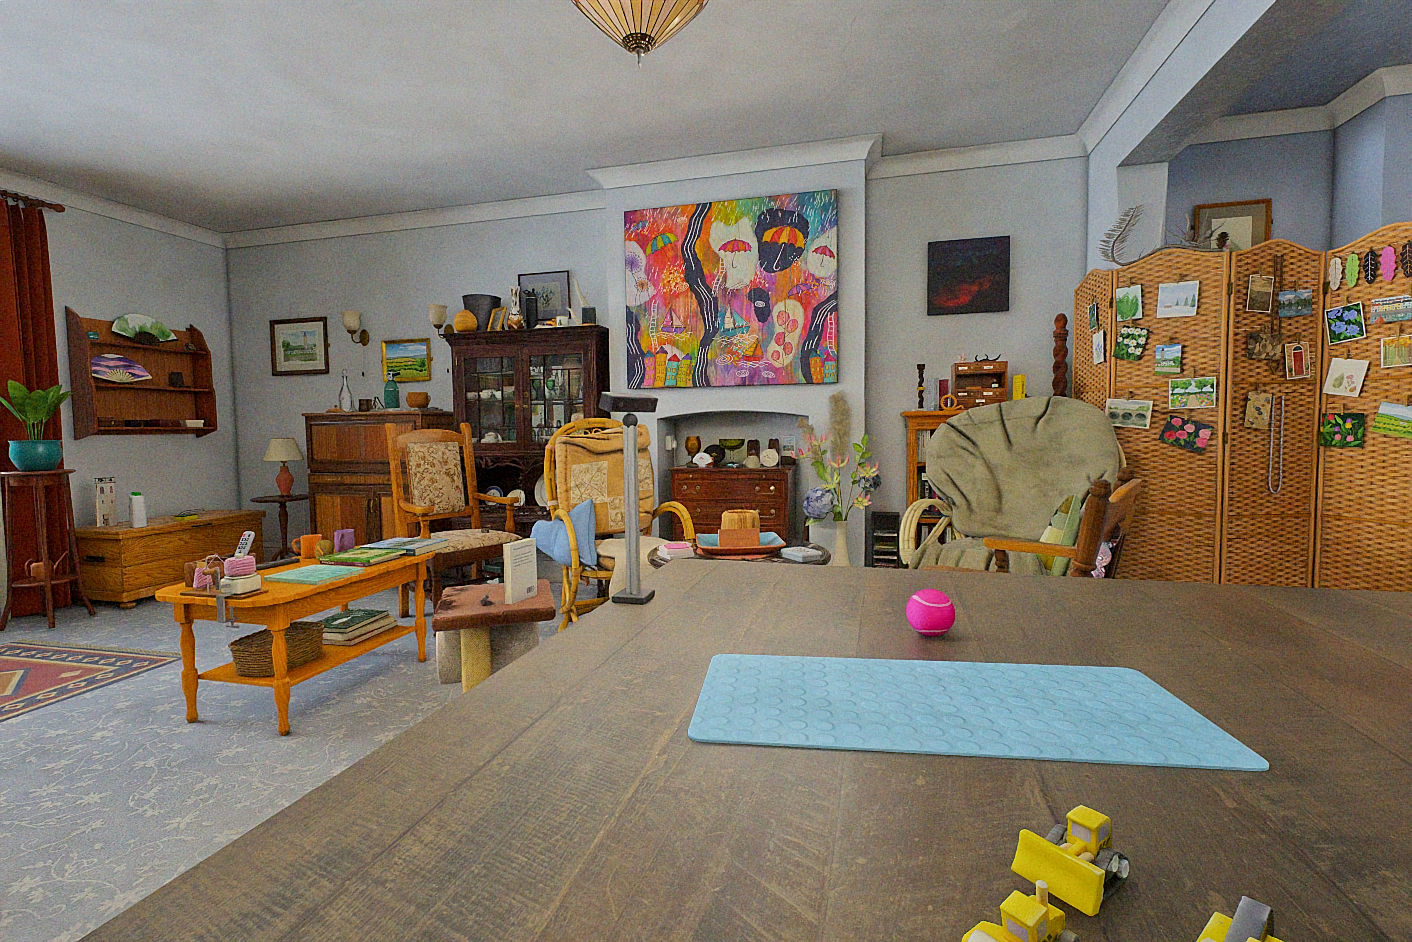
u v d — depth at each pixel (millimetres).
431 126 3154
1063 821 482
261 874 436
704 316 3627
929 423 3365
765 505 3578
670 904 404
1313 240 3166
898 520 3597
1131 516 1546
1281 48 2069
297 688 2583
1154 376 2847
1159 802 505
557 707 691
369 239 4562
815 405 3537
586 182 3898
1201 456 2745
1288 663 789
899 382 3702
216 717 2329
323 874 435
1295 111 3094
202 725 2266
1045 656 823
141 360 4324
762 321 3545
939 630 883
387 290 4549
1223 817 485
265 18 2315
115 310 4180
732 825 483
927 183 3602
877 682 740
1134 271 2883
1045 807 500
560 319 3817
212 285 4798
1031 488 2886
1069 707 669
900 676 757
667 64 2643
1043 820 484
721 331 3607
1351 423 2595
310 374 4763
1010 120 3172
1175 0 2267
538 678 773
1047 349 3496
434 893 416
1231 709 665
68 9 2252
